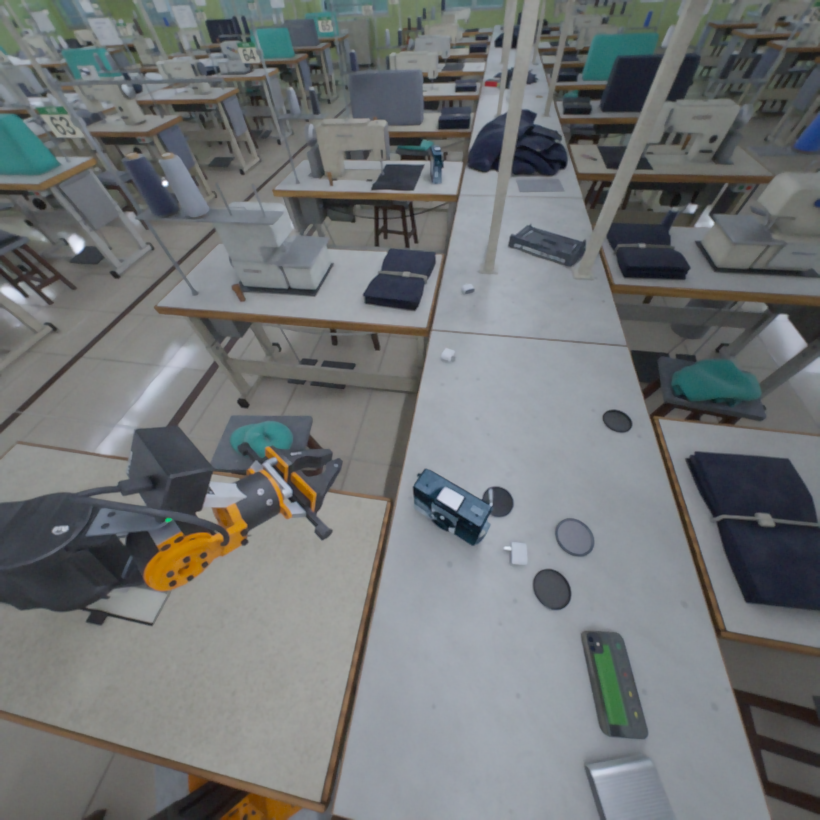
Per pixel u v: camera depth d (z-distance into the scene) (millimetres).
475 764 557
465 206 1816
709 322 1867
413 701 608
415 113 2705
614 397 1001
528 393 1024
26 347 2353
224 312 1335
